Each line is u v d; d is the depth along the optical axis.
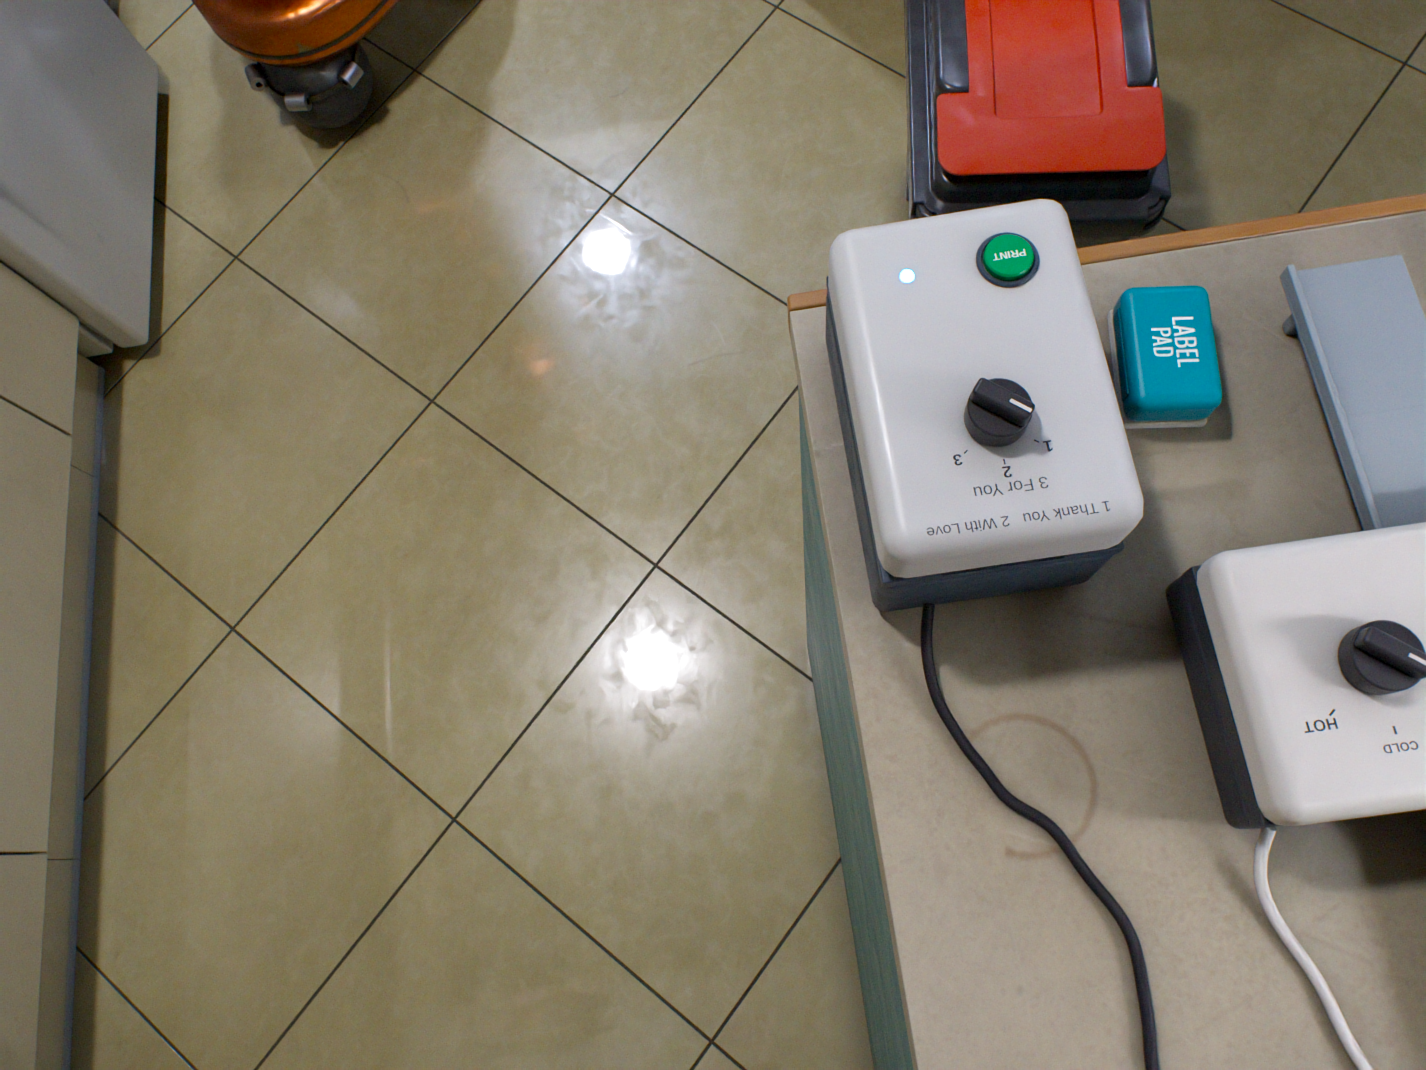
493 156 1.756
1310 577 0.475
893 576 0.498
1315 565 0.476
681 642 1.489
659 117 1.749
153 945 1.433
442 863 1.430
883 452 0.469
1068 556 0.494
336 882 1.435
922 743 0.545
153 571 1.593
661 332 1.633
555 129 1.761
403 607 1.541
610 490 1.565
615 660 1.490
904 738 0.546
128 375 1.696
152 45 1.890
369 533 1.579
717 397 1.593
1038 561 0.496
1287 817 0.452
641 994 1.360
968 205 1.149
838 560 0.577
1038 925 0.515
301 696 1.516
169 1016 1.404
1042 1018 0.503
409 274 1.704
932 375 0.476
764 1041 1.332
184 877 1.456
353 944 1.411
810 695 1.452
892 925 0.528
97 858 1.474
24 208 1.407
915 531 0.456
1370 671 0.447
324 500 1.602
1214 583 0.485
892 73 1.734
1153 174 1.109
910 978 0.513
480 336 1.660
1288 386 0.583
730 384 1.598
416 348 1.663
